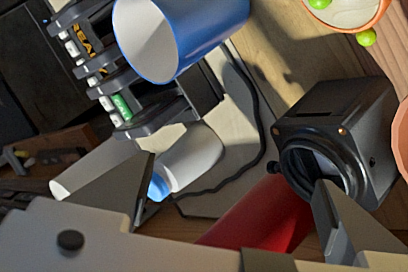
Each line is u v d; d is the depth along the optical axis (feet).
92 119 9.264
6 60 8.618
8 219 0.377
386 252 0.447
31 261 0.337
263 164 2.078
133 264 0.350
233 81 1.946
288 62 1.678
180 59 1.456
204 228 2.694
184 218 2.919
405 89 1.378
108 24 2.230
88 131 4.867
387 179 1.354
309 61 1.606
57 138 5.498
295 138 1.402
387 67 1.390
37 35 8.959
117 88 1.860
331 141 1.333
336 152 1.315
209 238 1.587
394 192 1.602
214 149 2.194
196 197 2.671
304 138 1.374
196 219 2.860
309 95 1.548
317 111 1.418
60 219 0.388
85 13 1.859
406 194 1.565
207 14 1.507
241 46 1.811
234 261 0.367
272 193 1.674
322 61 1.564
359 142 1.295
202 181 2.532
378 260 0.416
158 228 3.040
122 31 1.658
